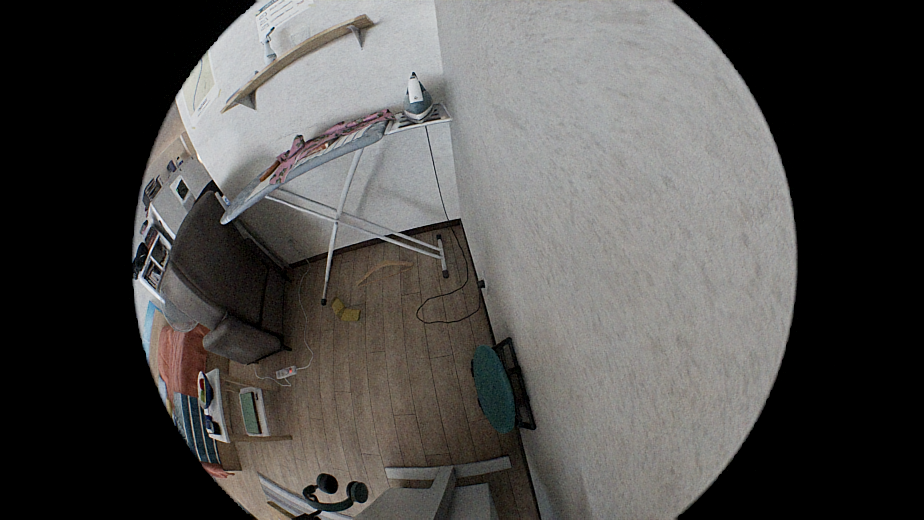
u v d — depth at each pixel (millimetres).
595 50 55
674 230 62
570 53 75
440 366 900
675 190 56
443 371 885
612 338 127
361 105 618
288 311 1099
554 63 96
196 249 288
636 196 85
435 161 974
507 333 580
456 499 388
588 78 77
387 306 1102
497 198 387
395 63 502
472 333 988
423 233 1400
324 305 1122
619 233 108
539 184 206
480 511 292
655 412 65
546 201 202
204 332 549
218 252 455
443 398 807
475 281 1157
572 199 154
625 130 73
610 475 84
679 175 50
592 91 81
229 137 353
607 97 73
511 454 615
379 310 1090
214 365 558
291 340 972
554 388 260
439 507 265
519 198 276
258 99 328
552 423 272
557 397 249
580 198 142
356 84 527
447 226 1402
